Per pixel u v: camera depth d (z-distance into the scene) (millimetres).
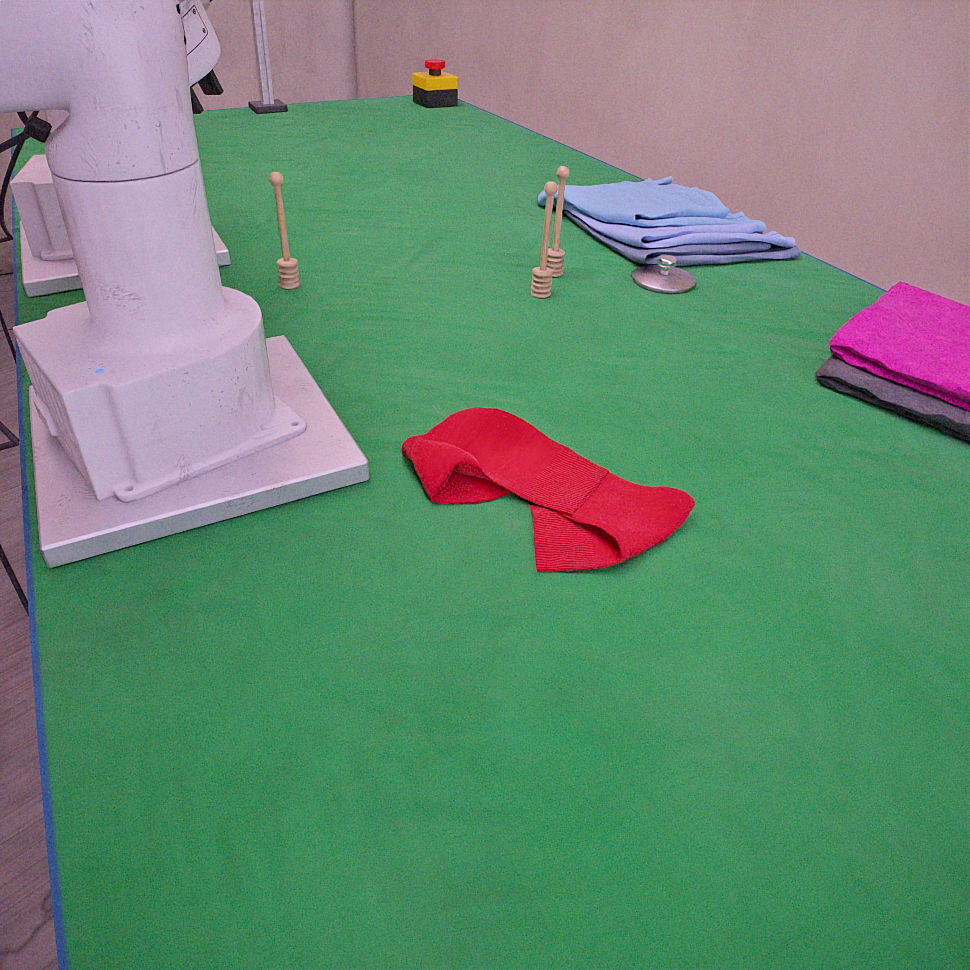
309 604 406
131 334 429
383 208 938
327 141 1201
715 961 271
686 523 472
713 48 1170
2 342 2127
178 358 431
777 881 295
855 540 464
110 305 420
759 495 497
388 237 856
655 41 1282
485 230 886
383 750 337
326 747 337
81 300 699
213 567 425
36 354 429
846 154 1008
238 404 466
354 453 489
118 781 319
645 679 374
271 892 285
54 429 468
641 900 288
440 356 634
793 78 1052
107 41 341
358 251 818
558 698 363
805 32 1013
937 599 425
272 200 951
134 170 378
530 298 735
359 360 623
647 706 361
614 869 298
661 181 1017
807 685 374
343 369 610
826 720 357
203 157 1107
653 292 759
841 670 382
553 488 487
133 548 435
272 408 510
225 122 1292
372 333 663
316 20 2514
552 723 352
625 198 924
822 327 711
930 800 325
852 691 372
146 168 380
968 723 358
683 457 529
